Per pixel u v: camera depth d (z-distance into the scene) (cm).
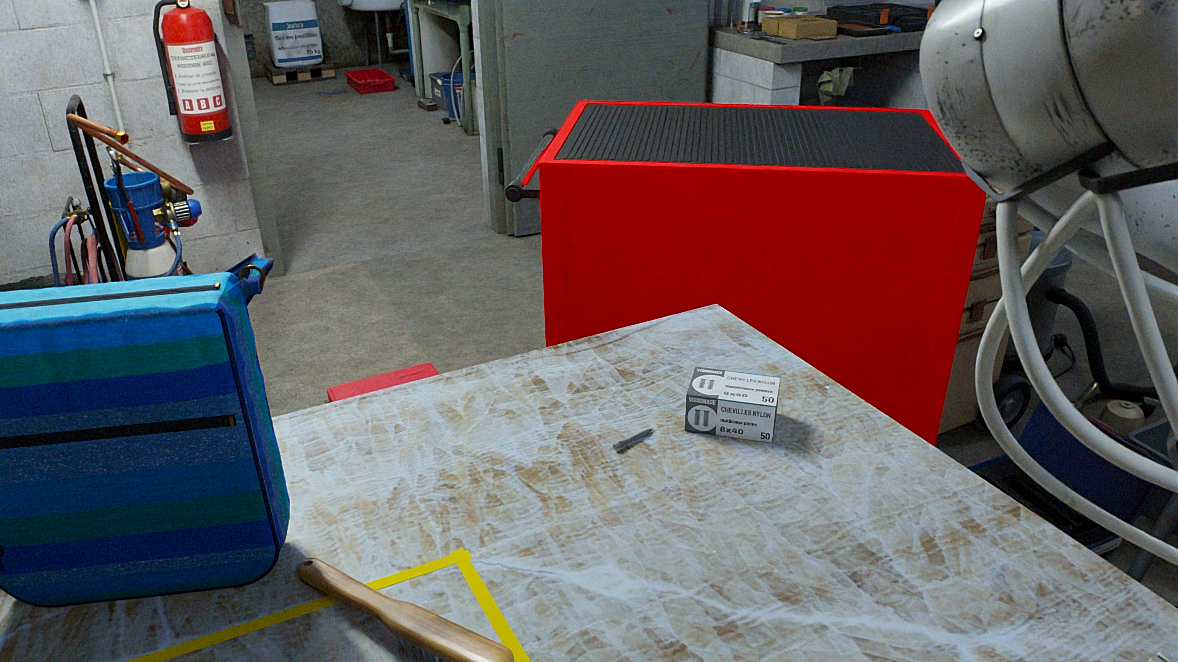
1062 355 270.9
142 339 65.0
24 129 276.3
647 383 109.3
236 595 77.2
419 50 577.0
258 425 72.3
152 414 68.2
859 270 150.2
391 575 79.4
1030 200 30.2
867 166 146.2
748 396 96.7
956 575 78.0
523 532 84.6
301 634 73.1
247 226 323.2
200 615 75.0
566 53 340.4
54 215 290.9
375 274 335.6
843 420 101.1
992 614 73.7
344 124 548.7
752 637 72.2
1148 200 33.0
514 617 74.7
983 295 210.5
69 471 69.4
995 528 83.6
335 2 697.8
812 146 157.4
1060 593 75.6
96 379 65.5
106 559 73.9
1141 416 225.6
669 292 157.4
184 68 275.6
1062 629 71.8
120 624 74.0
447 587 78.0
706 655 70.6
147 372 65.9
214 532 74.5
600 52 345.7
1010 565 78.9
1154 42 23.6
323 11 696.3
